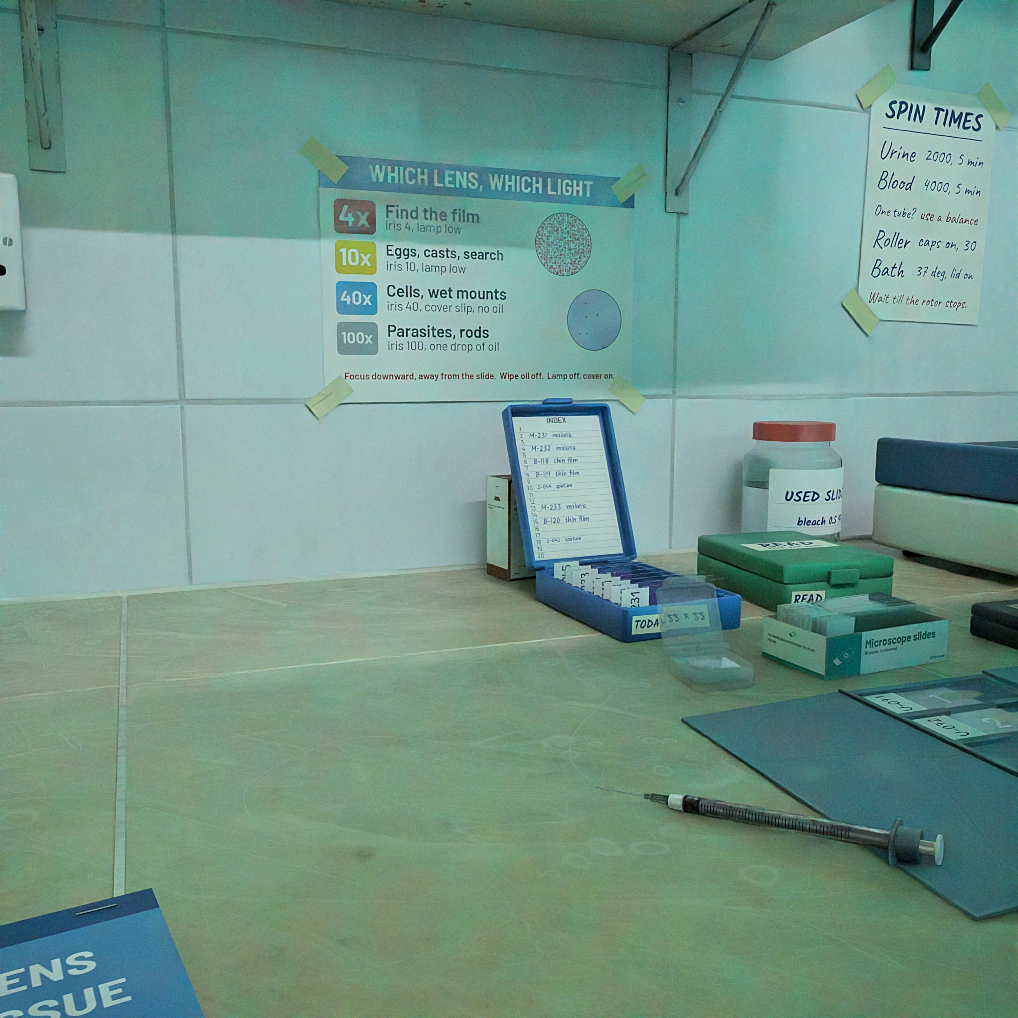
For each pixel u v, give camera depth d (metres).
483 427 0.781
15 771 0.387
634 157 0.796
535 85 0.758
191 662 0.533
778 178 0.848
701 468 0.860
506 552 0.735
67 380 0.668
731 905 0.290
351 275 0.726
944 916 0.284
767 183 0.845
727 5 0.701
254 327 0.707
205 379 0.700
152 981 0.247
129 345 0.679
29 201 0.645
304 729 0.433
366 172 0.719
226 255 0.694
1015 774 0.371
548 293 0.784
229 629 0.601
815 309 0.880
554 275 0.783
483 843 0.328
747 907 0.289
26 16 0.568
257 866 0.313
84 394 0.673
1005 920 0.282
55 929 0.271
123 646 0.567
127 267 0.672
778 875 0.307
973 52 0.904
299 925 0.280
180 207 0.679
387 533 0.764
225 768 0.390
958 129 0.908
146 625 0.610
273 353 0.715
